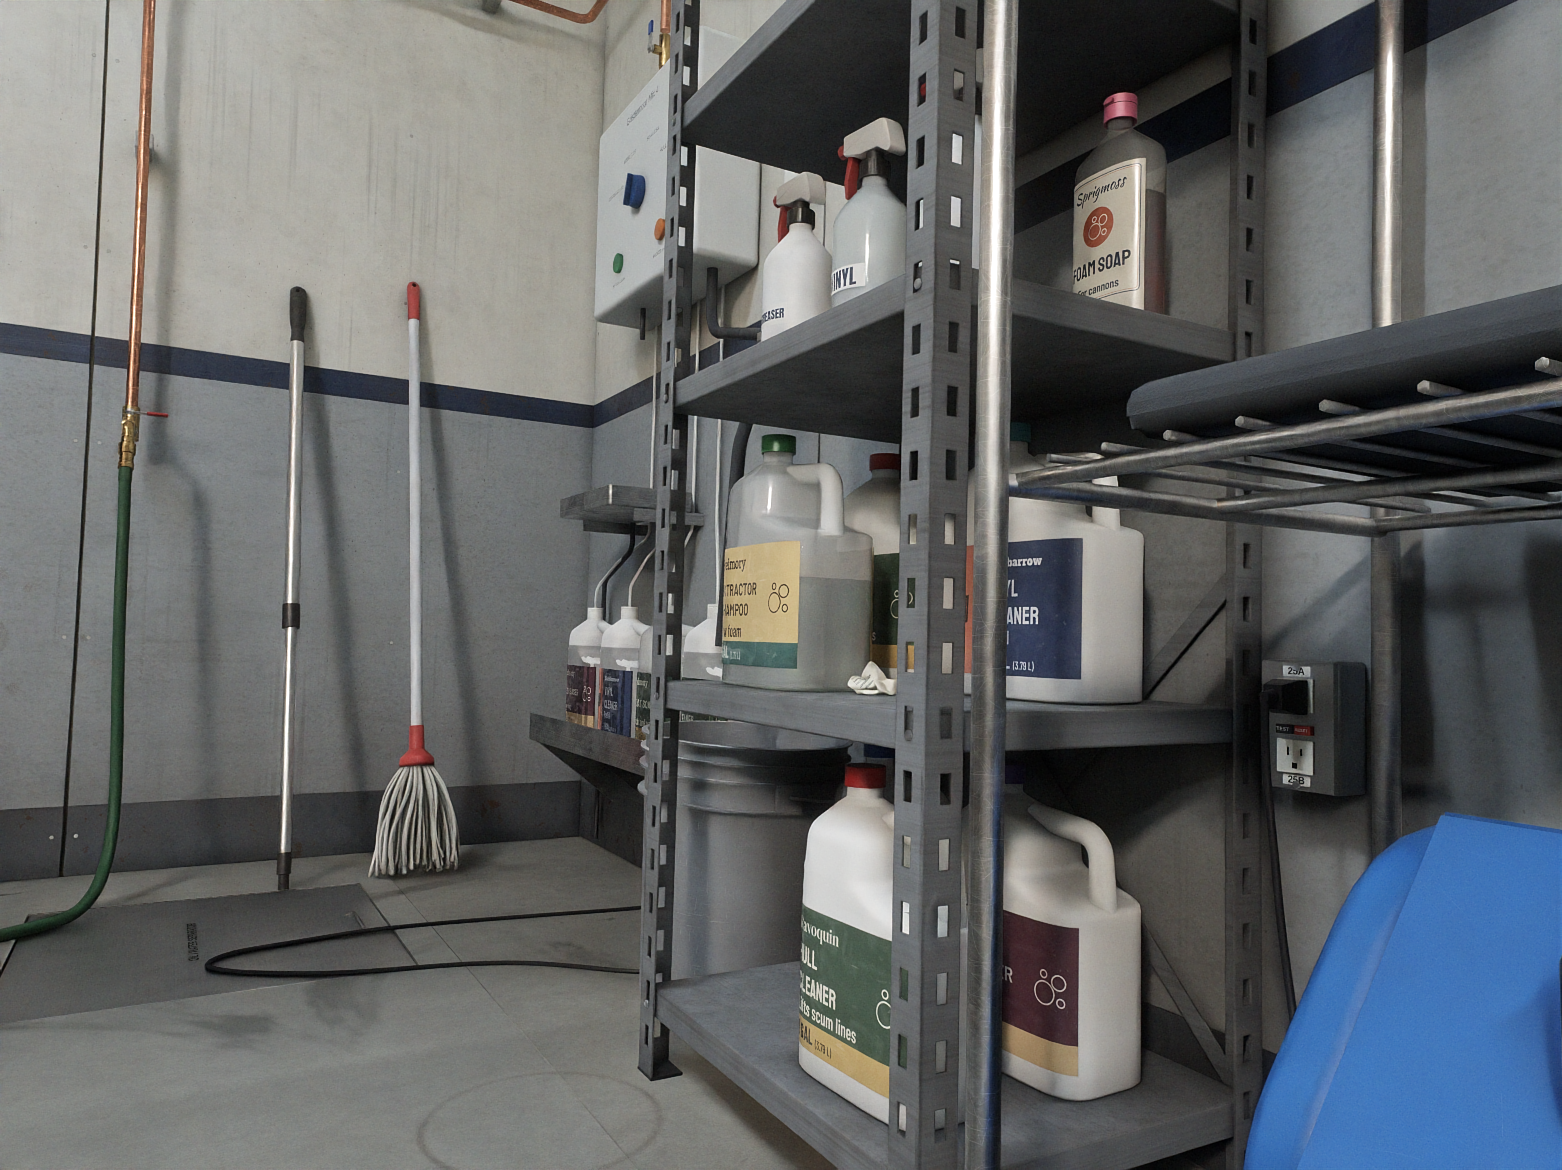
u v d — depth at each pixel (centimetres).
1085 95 118.9
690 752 140.9
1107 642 100.4
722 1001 121.2
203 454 229.5
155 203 226.7
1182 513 77.2
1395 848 58.7
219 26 233.8
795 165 138.0
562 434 269.2
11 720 211.9
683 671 187.6
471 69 260.6
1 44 214.7
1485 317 45.5
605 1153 106.0
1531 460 64.7
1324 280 99.2
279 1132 109.2
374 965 163.0
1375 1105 48.9
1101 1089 98.2
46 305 216.7
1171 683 111.9
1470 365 46.0
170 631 225.6
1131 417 61.0
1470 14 89.3
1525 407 43.5
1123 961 100.3
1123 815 116.7
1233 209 106.7
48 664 215.1
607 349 266.3
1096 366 103.7
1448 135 90.3
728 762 139.2
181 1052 128.9
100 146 222.9
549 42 270.6
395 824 216.6
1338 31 99.3
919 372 84.4
